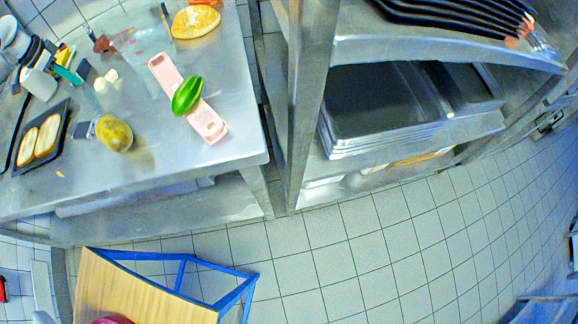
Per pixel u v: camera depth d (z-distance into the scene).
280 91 0.674
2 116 0.288
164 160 0.314
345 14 0.195
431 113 0.503
